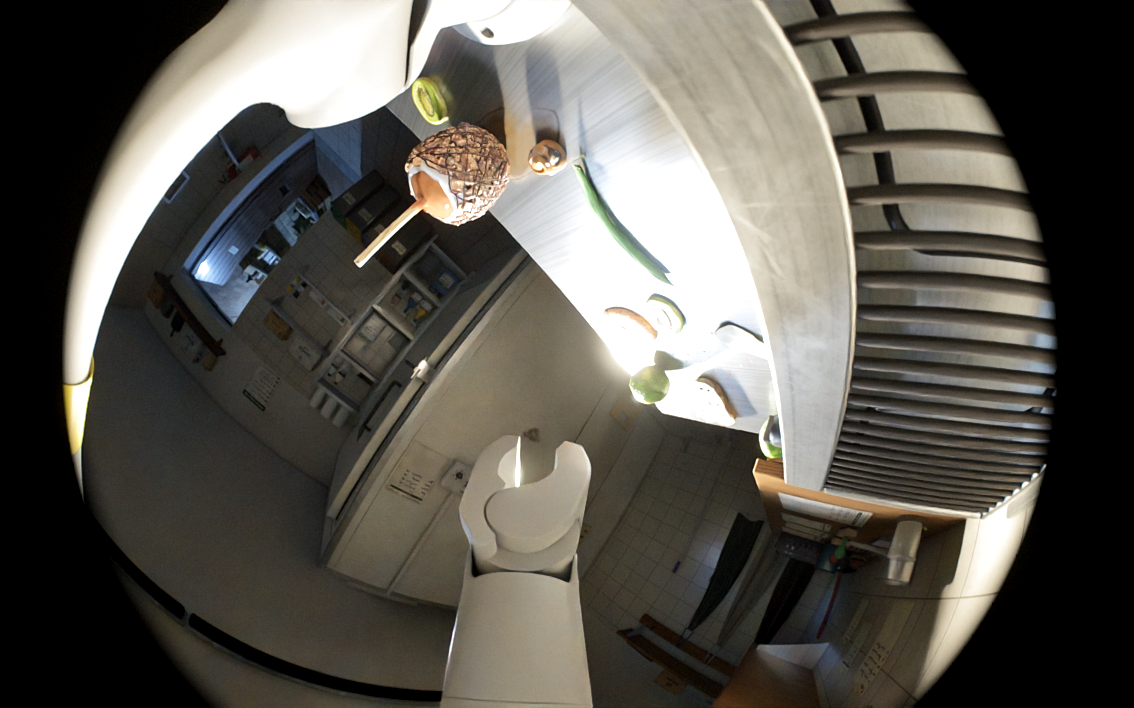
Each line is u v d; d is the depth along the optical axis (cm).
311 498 178.3
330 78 5.1
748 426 35.1
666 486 210.6
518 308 150.8
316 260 203.0
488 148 17.5
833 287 7.0
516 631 8.2
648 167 15.6
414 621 133.1
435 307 257.3
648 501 211.8
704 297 22.3
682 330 27.8
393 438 115.7
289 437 194.1
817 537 54.8
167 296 93.1
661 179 15.8
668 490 207.1
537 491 16.1
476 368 139.1
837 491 17.4
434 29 6.4
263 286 172.0
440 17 5.8
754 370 25.5
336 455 223.8
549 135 16.9
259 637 36.5
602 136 15.2
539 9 7.7
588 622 163.9
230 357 154.1
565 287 33.6
